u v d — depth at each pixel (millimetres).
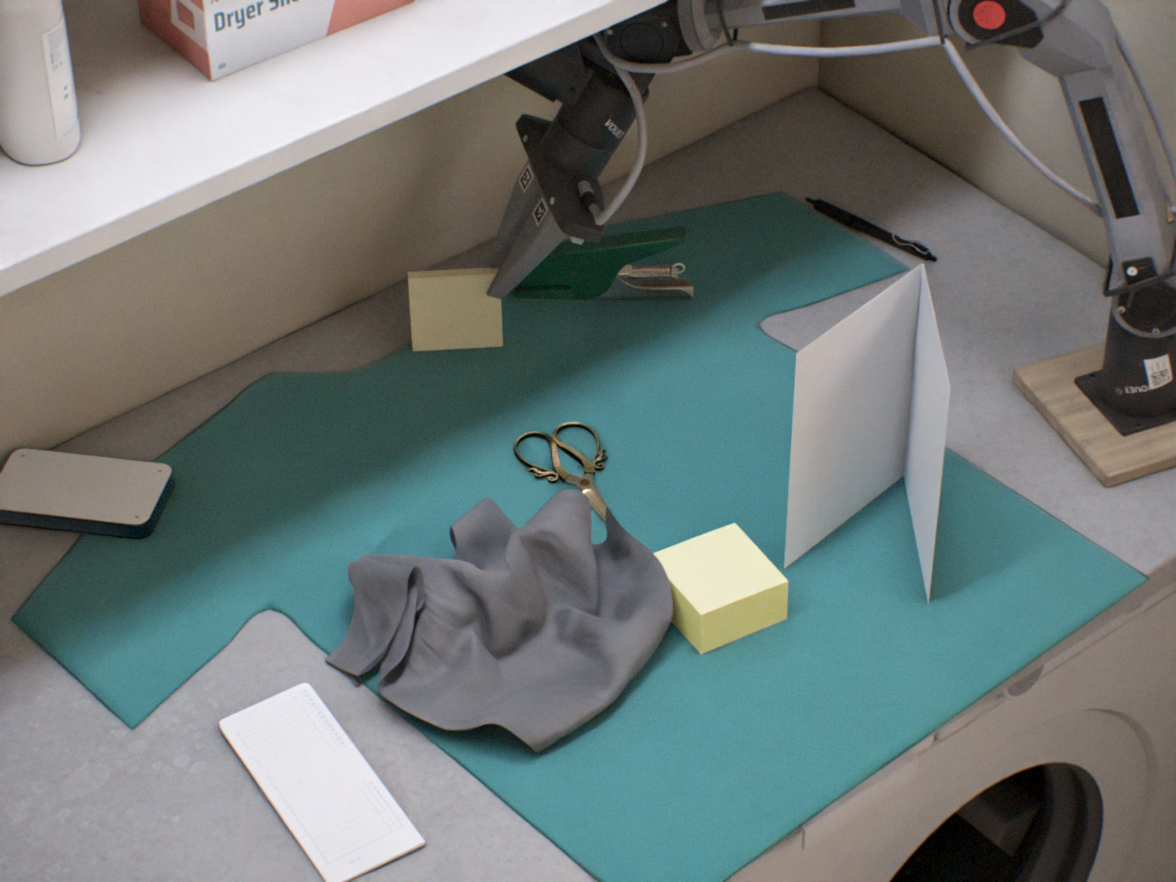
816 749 2114
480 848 2050
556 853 2045
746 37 2692
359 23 2081
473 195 2563
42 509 2303
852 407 2229
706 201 2641
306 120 1987
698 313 2511
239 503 2329
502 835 2059
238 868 2038
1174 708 2620
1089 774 2607
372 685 2172
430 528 2303
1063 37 2167
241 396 2432
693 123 2705
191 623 2223
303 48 2056
